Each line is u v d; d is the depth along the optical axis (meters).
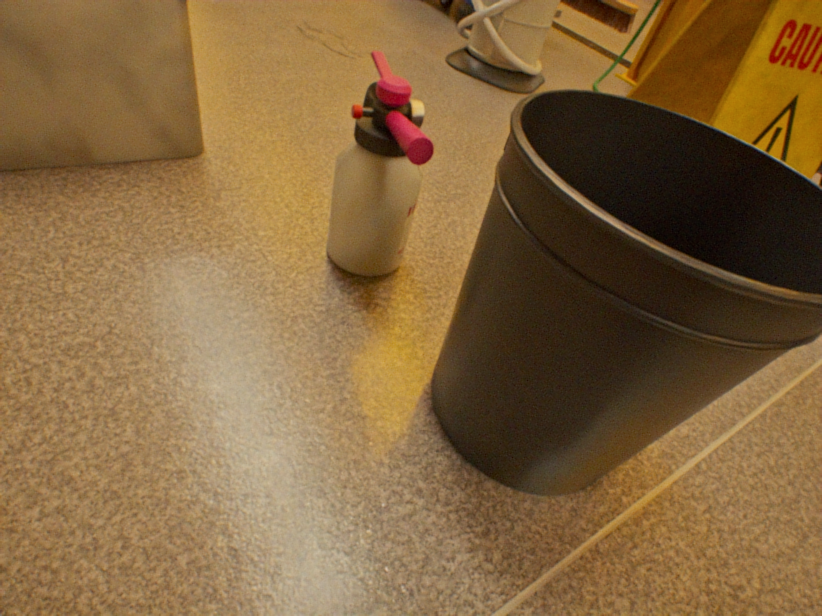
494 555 0.486
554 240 0.328
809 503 0.624
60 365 0.527
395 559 0.463
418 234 0.855
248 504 0.468
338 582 0.438
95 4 0.644
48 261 0.625
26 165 0.737
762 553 0.557
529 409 0.431
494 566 0.479
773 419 0.721
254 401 0.548
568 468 0.479
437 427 0.579
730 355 0.322
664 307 0.301
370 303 0.704
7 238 0.637
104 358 0.545
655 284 0.294
